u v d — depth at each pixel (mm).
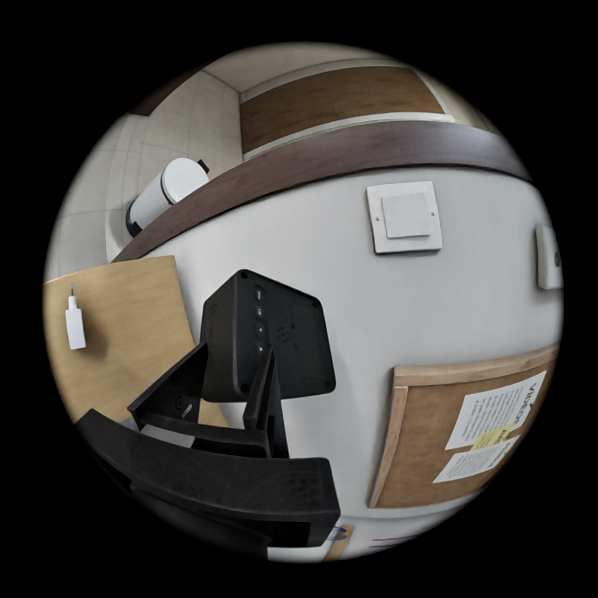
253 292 148
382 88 889
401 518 364
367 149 181
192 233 324
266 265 281
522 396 150
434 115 836
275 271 278
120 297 215
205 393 126
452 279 192
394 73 738
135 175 657
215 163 1242
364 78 891
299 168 217
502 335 174
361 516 425
